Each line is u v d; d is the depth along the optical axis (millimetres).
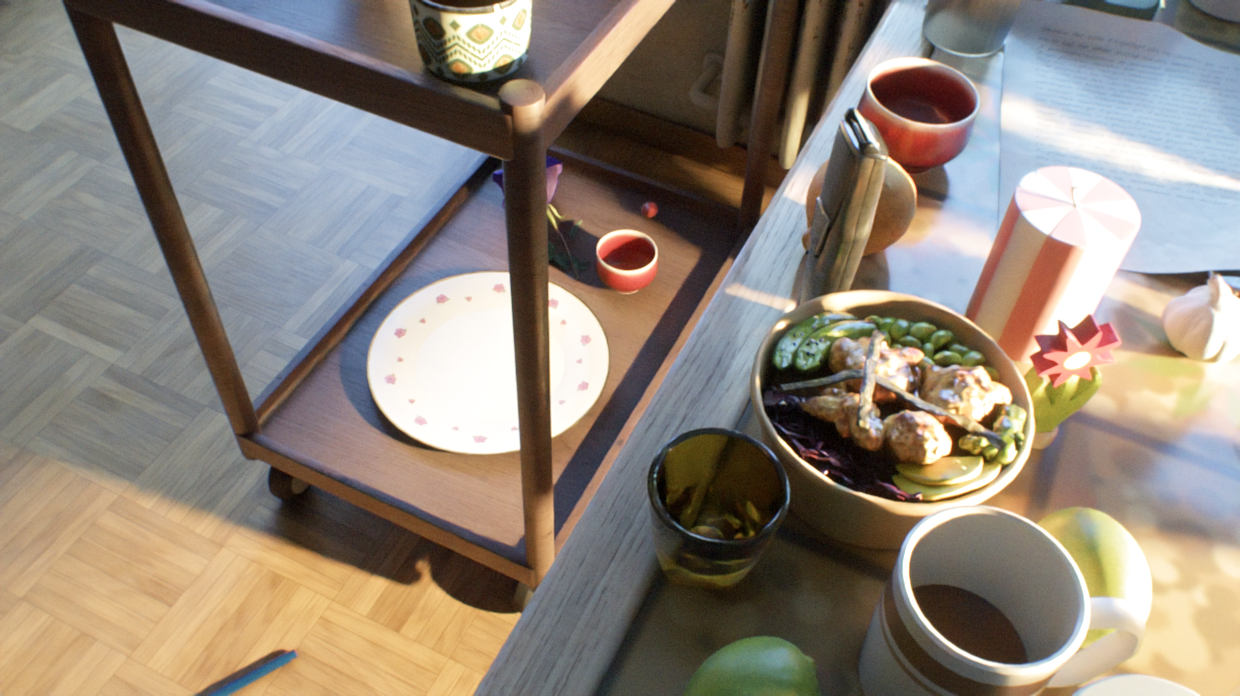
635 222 1523
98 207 1677
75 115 1823
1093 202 614
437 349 1346
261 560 1288
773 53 1285
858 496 521
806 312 605
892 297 613
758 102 1349
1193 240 743
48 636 1214
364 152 1793
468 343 1354
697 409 629
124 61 866
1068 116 834
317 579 1275
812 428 561
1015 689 438
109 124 1812
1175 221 758
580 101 749
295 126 1830
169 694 1176
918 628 440
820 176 693
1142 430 635
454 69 725
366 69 715
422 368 1324
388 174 1759
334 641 1225
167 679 1187
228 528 1315
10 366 1464
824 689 521
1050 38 896
